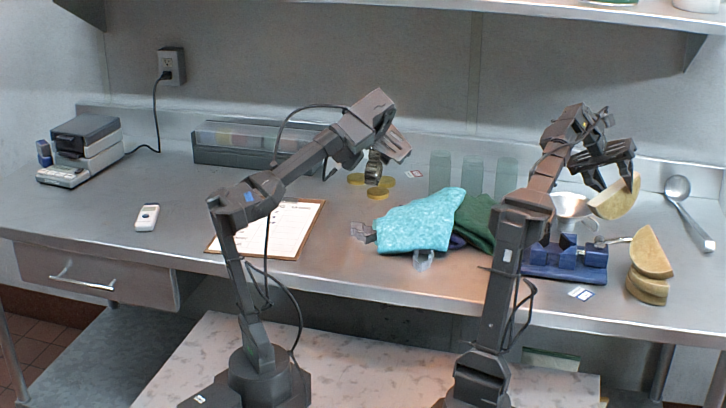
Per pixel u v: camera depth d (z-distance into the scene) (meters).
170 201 1.955
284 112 2.240
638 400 2.234
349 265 1.653
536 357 2.077
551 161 1.355
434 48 2.019
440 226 1.675
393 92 2.112
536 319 1.495
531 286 1.248
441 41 2.004
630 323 1.438
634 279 1.502
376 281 1.592
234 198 1.270
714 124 1.878
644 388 2.308
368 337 2.531
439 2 1.659
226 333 1.662
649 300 1.488
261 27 2.136
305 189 2.015
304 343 1.629
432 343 2.466
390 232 1.706
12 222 1.851
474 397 1.311
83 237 1.776
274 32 2.132
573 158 1.527
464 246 1.726
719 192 1.931
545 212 1.286
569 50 1.912
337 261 1.669
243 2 2.116
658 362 2.250
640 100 1.913
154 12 2.212
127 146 2.323
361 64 2.101
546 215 1.268
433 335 2.450
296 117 2.236
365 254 1.697
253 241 1.745
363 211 1.893
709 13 1.577
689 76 1.844
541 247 1.601
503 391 1.274
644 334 1.438
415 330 2.462
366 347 1.615
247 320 1.366
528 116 2.028
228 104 2.283
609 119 1.501
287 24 2.109
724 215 1.979
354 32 2.064
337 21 2.063
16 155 2.638
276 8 2.097
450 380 1.510
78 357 2.453
